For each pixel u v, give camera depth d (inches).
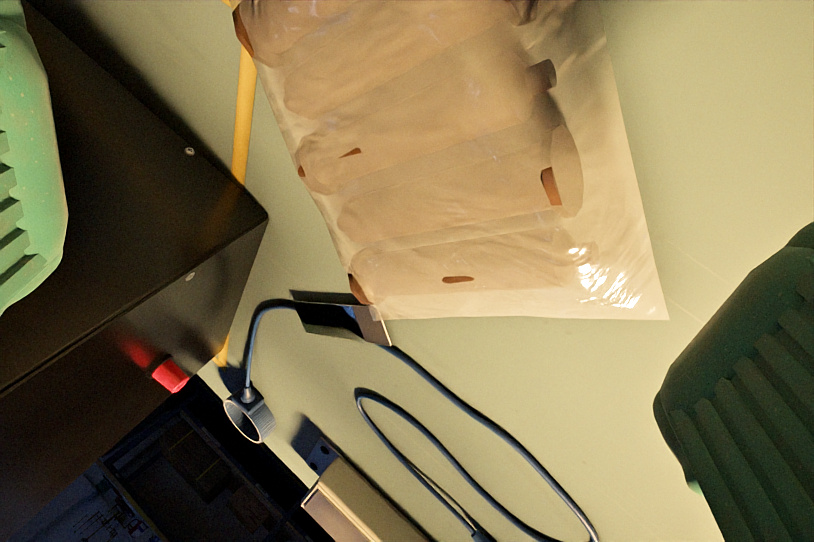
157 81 10.07
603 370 6.69
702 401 2.90
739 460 2.47
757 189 4.48
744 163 4.44
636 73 4.62
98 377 8.30
